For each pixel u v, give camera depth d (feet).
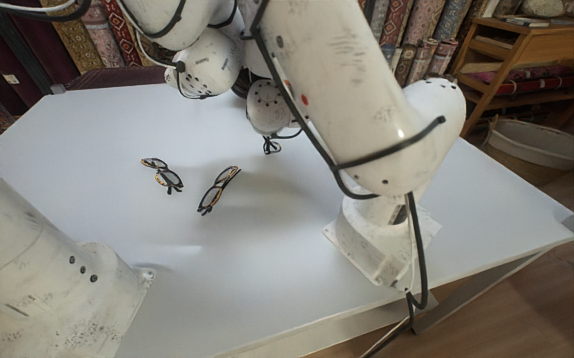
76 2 4.538
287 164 1.887
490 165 1.934
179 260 1.264
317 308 1.103
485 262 1.294
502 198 1.658
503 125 5.888
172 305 1.099
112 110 2.494
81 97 2.709
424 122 0.570
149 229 1.405
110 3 4.234
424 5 5.211
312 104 0.618
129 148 2.001
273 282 1.188
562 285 3.807
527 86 6.054
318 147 0.702
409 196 0.840
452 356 3.079
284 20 0.543
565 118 7.080
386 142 0.549
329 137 0.641
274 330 1.033
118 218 1.460
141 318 1.056
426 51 5.273
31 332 0.801
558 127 7.310
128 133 2.172
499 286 3.773
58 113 2.421
